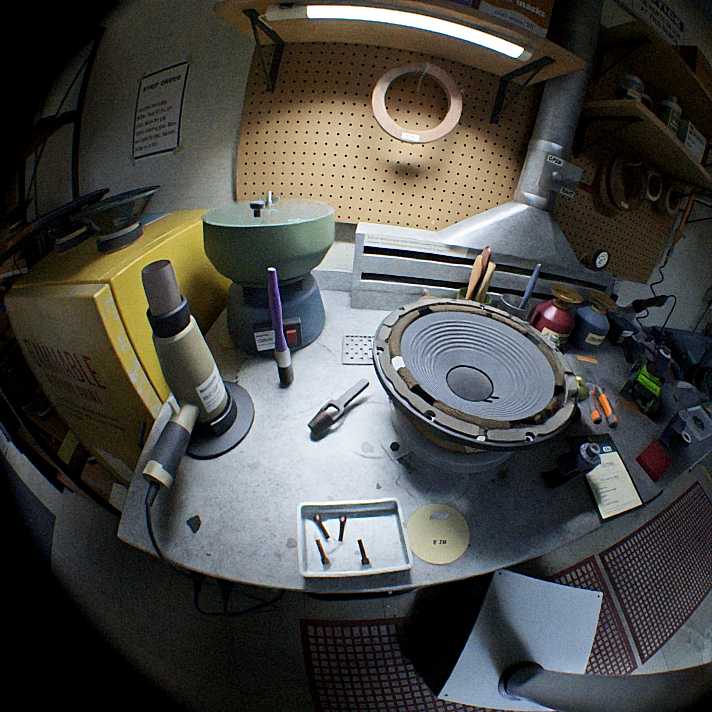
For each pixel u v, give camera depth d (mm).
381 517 282
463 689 287
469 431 261
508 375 425
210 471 253
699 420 535
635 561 847
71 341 162
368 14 228
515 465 385
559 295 623
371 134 514
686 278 1065
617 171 589
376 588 207
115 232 228
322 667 379
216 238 307
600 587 755
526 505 328
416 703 309
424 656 505
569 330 656
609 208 733
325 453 338
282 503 260
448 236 617
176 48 205
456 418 278
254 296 428
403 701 312
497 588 595
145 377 278
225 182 502
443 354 438
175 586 383
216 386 284
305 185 548
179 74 266
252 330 399
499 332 474
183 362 227
